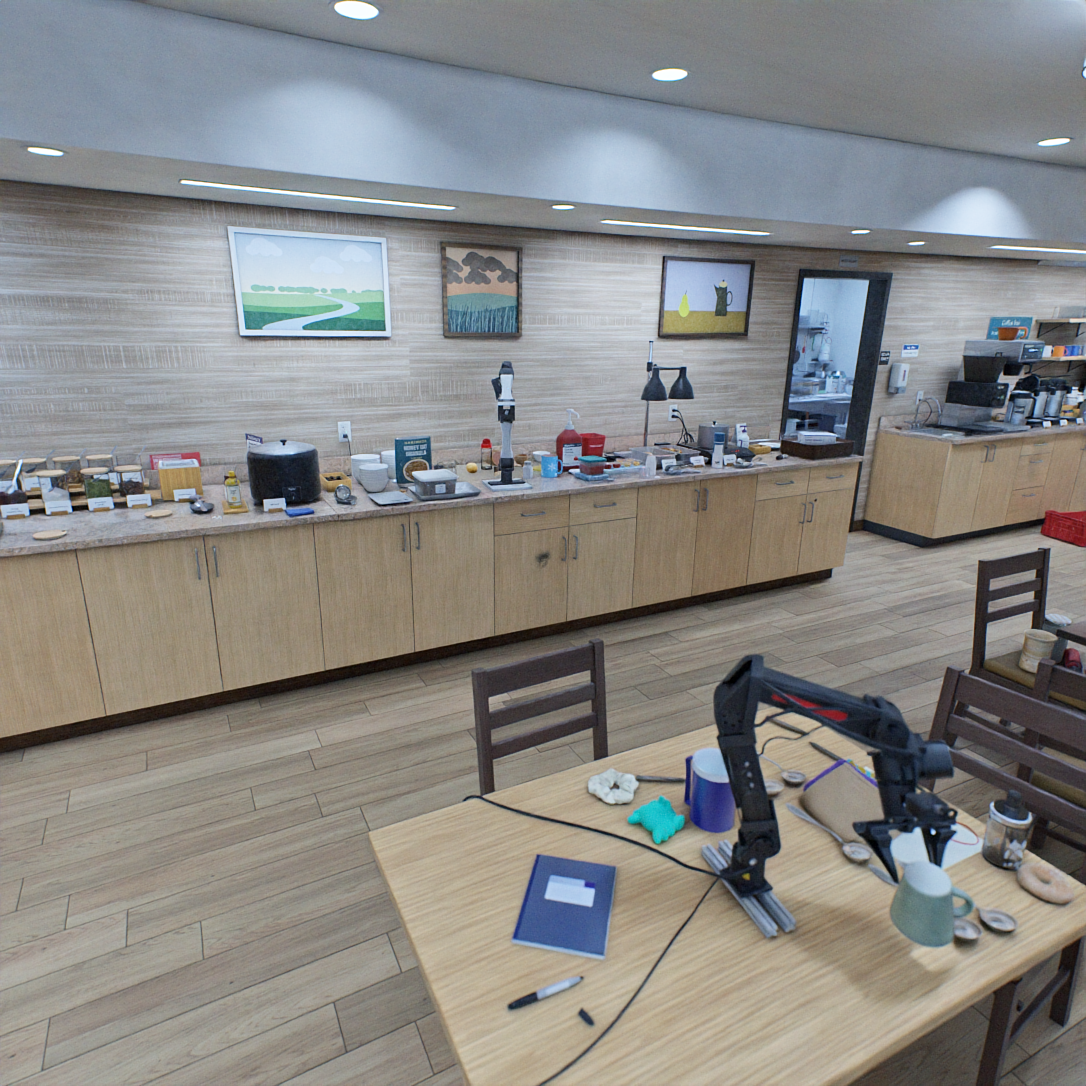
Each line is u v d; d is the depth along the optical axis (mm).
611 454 4916
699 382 5223
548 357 4610
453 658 3947
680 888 1382
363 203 3511
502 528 3802
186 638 3212
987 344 6058
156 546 3055
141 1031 1914
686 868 1432
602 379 4839
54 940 2185
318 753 3083
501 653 4013
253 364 3828
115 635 3077
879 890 1391
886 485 6230
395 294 4066
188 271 3585
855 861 1462
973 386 5948
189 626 3204
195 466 3543
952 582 5222
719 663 3933
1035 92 3337
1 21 2338
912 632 4372
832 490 4926
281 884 2383
